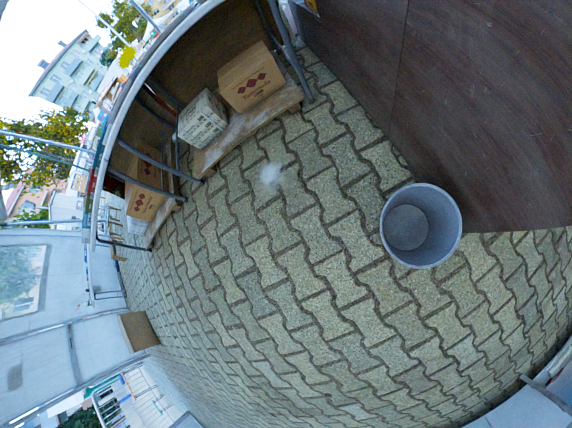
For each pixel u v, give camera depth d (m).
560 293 0.632
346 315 0.672
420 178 0.793
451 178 0.561
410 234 0.752
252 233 0.753
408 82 0.457
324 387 0.555
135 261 0.615
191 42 0.502
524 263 0.710
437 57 0.315
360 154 0.846
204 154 0.764
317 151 0.848
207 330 0.592
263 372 0.555
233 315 0.646
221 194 0.798
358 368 0.599
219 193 0.799
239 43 0.790
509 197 0.360
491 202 0.434
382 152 0.844
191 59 0.602
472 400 0.469
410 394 0.543
